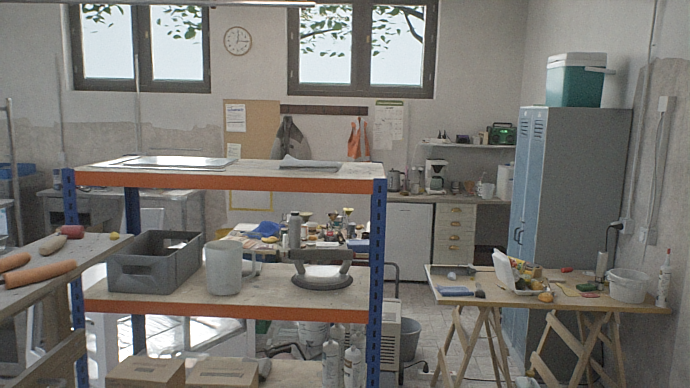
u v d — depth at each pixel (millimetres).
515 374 3501
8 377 3047
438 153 5534
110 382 1585
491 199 5054
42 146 5721
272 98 5510
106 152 5700
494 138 5265
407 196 5106
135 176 1413
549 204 3225
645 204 2943
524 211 3519
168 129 5621
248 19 5374
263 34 5394
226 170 1487
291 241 3733
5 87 5623
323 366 1591
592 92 3205
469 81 5384
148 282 1520
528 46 5187
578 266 3288
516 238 3682
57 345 1312
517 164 3714
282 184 1398
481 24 5276
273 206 5725
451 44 5325
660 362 2748
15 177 4068
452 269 3081
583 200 3210
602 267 2839
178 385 1655
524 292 2743
